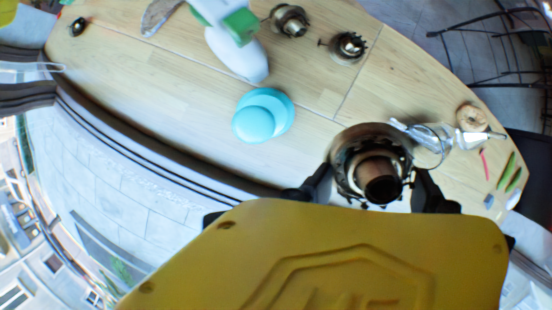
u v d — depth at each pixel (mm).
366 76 376
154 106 333
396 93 389
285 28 303
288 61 354
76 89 292
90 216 1090
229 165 367
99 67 299
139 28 303
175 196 380
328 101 373
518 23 1181
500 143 469
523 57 1500
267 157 374
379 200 100
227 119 355
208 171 332
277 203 67
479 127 359
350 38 284
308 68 360
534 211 412
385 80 382
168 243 1223
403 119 399
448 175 443
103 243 1034
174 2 292
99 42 288
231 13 90
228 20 89
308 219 56
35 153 798
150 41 312
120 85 315
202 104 345
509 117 1518
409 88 391
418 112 402
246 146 366
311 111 372
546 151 516
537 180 532
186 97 339
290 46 350
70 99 248
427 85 396
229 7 86
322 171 120
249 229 52
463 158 443
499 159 480
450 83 405
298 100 366
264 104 270
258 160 372
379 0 1164
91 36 278
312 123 375
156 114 335
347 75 371
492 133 351
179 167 303
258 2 330
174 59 326
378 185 119
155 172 295
